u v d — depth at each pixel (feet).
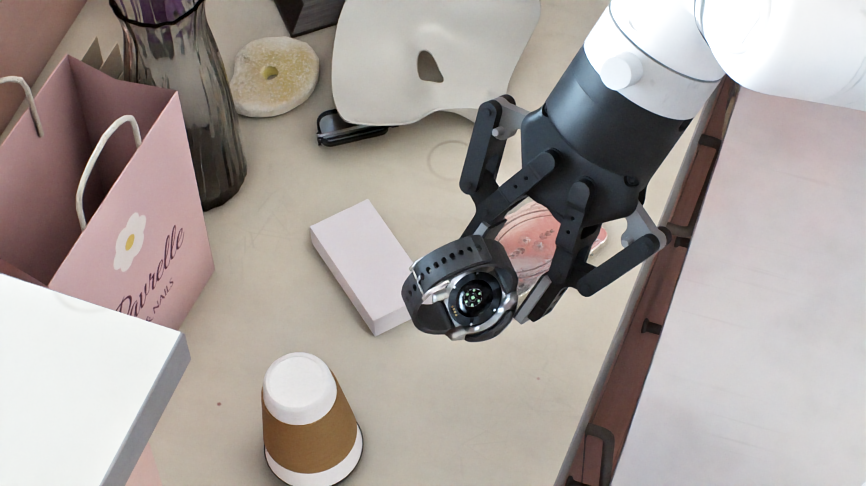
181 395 4.500
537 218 4.721
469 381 4.499
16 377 3.385
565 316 4.591
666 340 4.701
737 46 3.212
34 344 3.423
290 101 4.940
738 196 4.939
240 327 4.602
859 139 5.032
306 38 5.107
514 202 3.813
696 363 4.662
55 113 4.261
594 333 4.562
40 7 4.964
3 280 3.504
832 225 4.878
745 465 4.499
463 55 4.993
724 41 3.241
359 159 4.874
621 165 3.610
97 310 3.461
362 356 4.546
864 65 3.266
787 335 4.697
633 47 3.498
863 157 4.998
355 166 4.862
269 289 4.661
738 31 3.210
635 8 3.489
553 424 4.426
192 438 4.434
